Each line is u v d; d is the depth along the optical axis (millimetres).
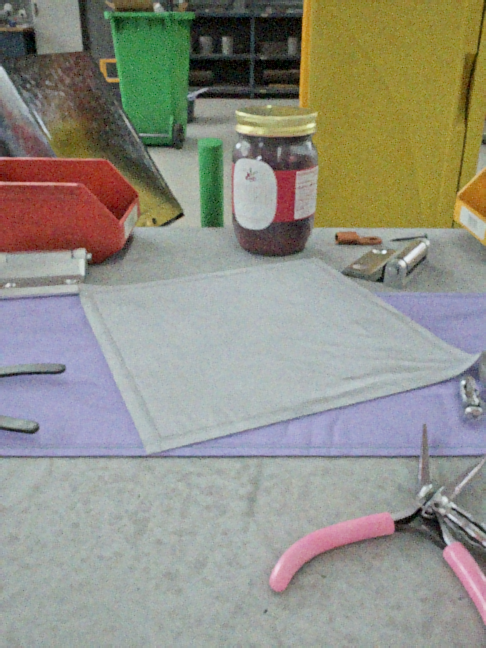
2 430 341
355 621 237
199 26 8135
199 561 262
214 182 641
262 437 337
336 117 2062
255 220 566
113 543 271
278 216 560
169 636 231
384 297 504
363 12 1899
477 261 583
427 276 549
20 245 557
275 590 246
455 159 2045
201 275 542
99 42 8259
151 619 237
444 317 472
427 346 428
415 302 496
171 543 271
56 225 548
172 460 321
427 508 281
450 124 2003
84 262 534
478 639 231
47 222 547
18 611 240
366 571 258
